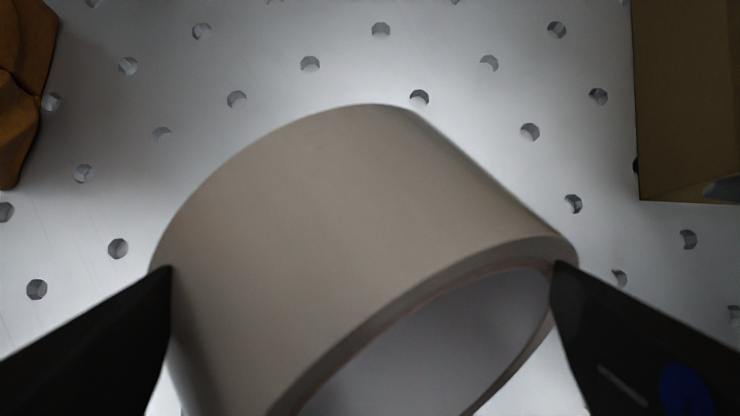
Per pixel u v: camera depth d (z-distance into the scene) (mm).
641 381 84
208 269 101
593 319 95
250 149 110
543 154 336
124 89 336
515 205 107
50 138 330
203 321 99
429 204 97
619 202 332
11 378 70
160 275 103
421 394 158
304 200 99
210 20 345
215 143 332
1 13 286
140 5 346
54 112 332
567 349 105
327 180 101
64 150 328
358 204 97
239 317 93
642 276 324
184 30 344
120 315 87
